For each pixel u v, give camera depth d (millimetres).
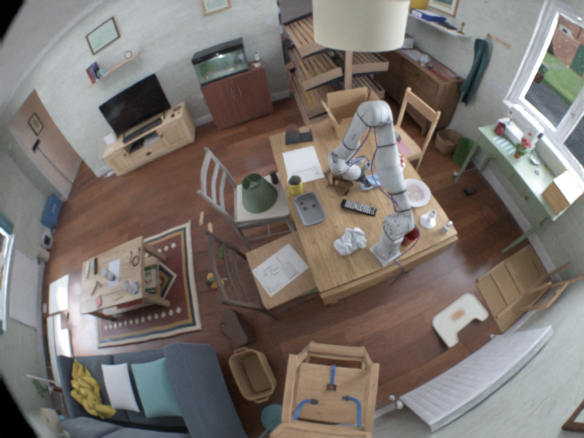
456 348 1501
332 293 1062
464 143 2430
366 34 563
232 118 2666
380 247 1043
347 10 502
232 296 1695
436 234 1203
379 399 1315
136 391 823
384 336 1576
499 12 1298
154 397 772
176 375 857
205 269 1798
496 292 1722
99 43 1113
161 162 2483
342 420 847
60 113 1270
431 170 2430
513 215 2141
